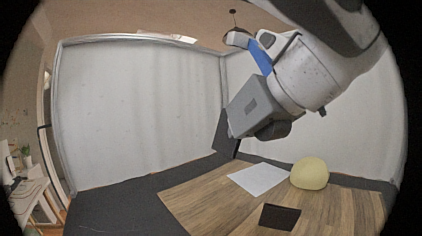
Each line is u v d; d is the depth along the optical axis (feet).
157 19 4.374
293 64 0.294
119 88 1.738
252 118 0.502
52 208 1.239
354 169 0.985
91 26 3.021
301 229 0.698
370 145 0.725
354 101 0.959
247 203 1.296
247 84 0.508
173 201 1.436
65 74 1.055
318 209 0.829
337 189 0.946
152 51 1.951
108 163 1.697
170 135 2.421
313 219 0.739
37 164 1.906
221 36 6.677
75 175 1.291
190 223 1.073
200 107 2.780
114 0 2.214
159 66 2.117
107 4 2.244
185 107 2.569
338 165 1.301
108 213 1.058
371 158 0.679
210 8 3.954
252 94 0.487
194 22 5.075
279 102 0.424
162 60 2.131
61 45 0.787
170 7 3.660
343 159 1.222
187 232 0.960
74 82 1.209
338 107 1.241
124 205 1.270
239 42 0.577
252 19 4.552
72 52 1.039
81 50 1.150
